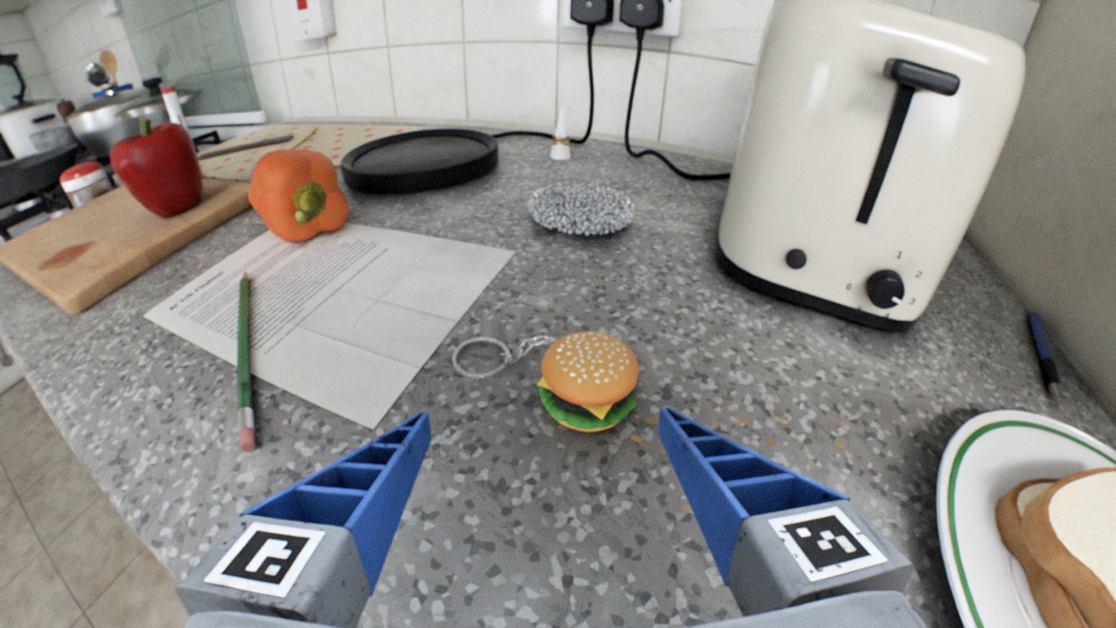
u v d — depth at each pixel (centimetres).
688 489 11.0
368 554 8.0
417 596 12.3
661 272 28.9
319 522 8.8
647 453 17.5
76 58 93.4
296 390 19.2
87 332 21.6
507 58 54.1
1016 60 13.4
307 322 23.5
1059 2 23.7
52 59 100.5
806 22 17.4
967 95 14.8
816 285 24.0
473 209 36.3
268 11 60.8
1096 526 9.5
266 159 27.1
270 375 19.9
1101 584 7.9
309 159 28.7
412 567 13.2
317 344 22.0
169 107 39.7
